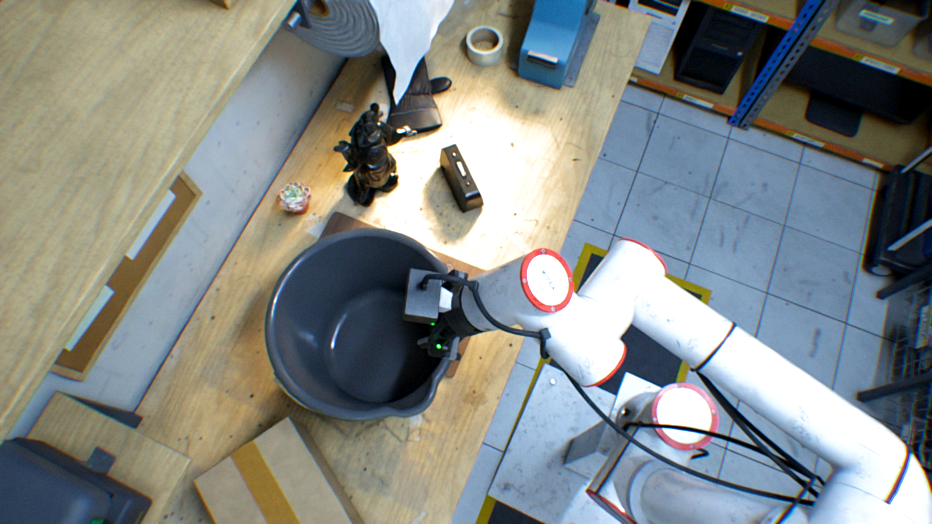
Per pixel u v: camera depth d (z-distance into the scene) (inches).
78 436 39.33
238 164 52.49
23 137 23.67
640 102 102.58
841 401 29.10
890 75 86.13
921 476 27.26
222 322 52.97
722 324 30.50
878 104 91.30
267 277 54.48
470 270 54.54
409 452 49.04
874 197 96.09
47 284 21.43
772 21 80.73
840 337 87.79
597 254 92.36
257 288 54.11
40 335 20.75
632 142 99.74
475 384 51.02
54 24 25.74
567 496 79.52
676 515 35.74
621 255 32.04
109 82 24.60
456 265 54.72
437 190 57.62
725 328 30.38
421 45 44.31
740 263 92.02
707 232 93.88
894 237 86.43
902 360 86.52
